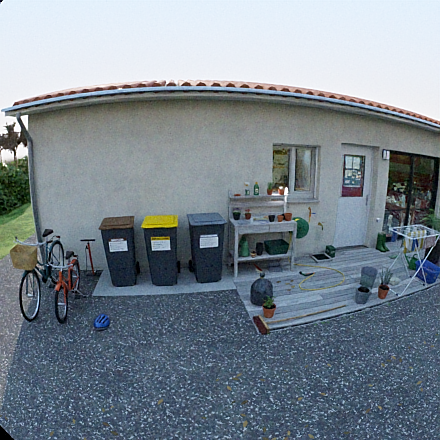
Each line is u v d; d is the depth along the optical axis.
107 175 4.063
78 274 3.566
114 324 2.980
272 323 3.163
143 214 4.346
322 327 3.035
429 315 2.937
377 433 1.447
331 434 1.551
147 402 1.904
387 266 4.582
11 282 3.506
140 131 4.018
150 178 4.235
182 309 3.439
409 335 2.632
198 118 4.167
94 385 1.977
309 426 1.671
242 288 4.018
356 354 2.491
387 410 1.661
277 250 4.478
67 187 3.944
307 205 4.942
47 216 3.961
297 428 1.666
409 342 2.509
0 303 2.864
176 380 2.219
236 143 4.396
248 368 2.422
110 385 2.024
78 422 1.502
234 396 2.058
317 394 2.021
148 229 3.700
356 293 3.494
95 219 4.181
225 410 1.893
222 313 3.385
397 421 1.506
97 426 1.522
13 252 2.438
